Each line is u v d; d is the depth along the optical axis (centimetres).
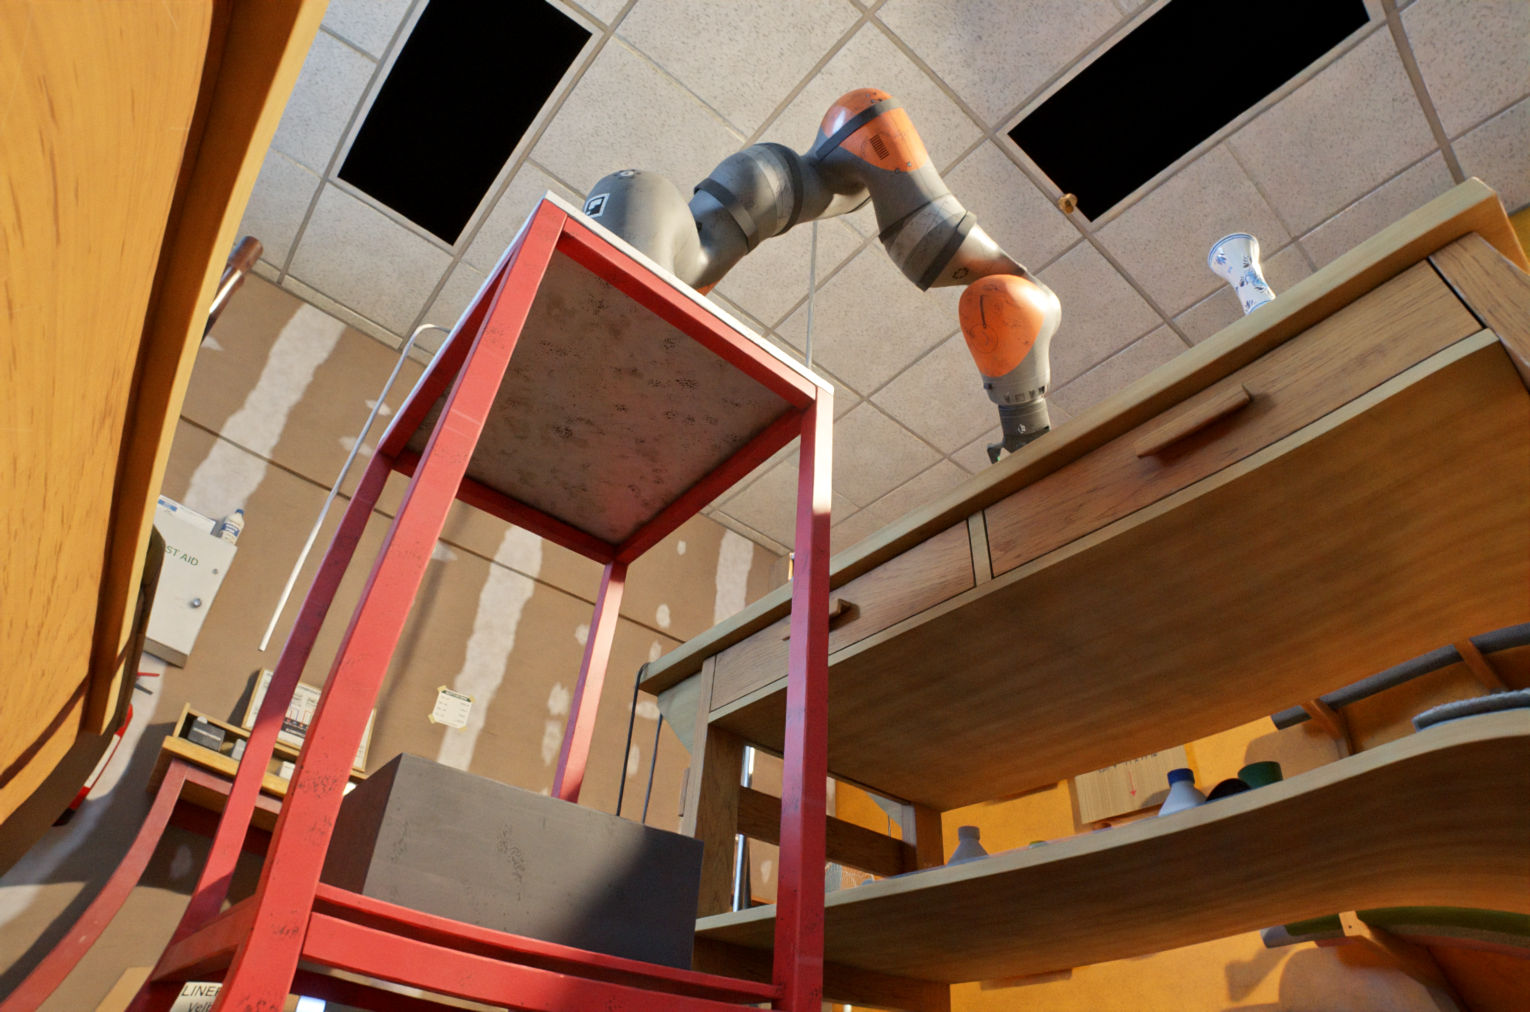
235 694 272.4
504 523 377.9
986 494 107.8
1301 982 232.1
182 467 292.8
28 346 14.9
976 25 254.8
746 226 121.6
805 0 252.2
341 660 43.9
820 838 60.2
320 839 38.8
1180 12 242.6
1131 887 87.0
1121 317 343.5
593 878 54.4
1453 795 64.1
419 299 356.5
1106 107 273.0
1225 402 83.9
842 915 102.8
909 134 124.8
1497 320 66.3
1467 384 69.7
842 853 151.7
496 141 296.3
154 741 245.6
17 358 14.8
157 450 27.2
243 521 301.8
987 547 106.2
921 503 449.7
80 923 175.4
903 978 142.0
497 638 352.3
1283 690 119.3
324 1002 208.2
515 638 358.0
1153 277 326.6
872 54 265.1
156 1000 61.3
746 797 142.9
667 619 416.0
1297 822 69.5
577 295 82.1
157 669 256.4
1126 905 94.1
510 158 300.9
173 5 13.3
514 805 53.3
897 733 138.3
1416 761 58.3
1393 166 274.6
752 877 382.7
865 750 145.1
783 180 122.1
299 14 15.4
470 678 336.1
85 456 21.8
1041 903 93.5
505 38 265.1
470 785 52.0
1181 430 86.8
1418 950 208.6
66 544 24.5
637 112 285.3
